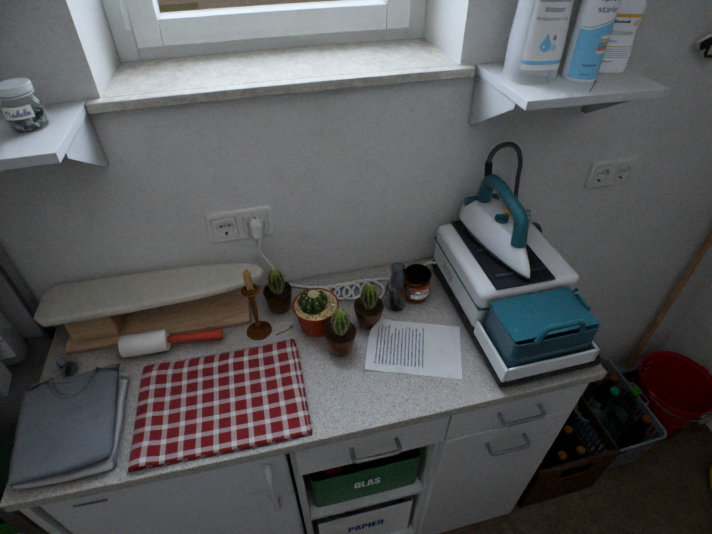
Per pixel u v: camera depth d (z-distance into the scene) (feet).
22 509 2.652
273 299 3.469
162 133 2.858
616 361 6.425
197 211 3.279
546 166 3.776
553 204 4.084
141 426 2.836
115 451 2.699
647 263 5.038
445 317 3.565
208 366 3.201
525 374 2.990
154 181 3.052
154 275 3.404
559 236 4.384
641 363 5.766
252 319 3.562
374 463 4.254
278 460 3.004
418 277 3.537
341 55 3.193
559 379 3.116
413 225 3.852
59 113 2.470
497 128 3.423
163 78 2.873
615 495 5.279
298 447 2.800
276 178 3.259
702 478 5.398
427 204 3.741
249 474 3.038
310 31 3.261
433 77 2.957
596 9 2.506
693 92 3.632
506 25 2.925
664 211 4.522
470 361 3.242
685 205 4.541
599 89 2.684
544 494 5.074
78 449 2.645
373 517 4.418
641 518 5.074
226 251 3.569
